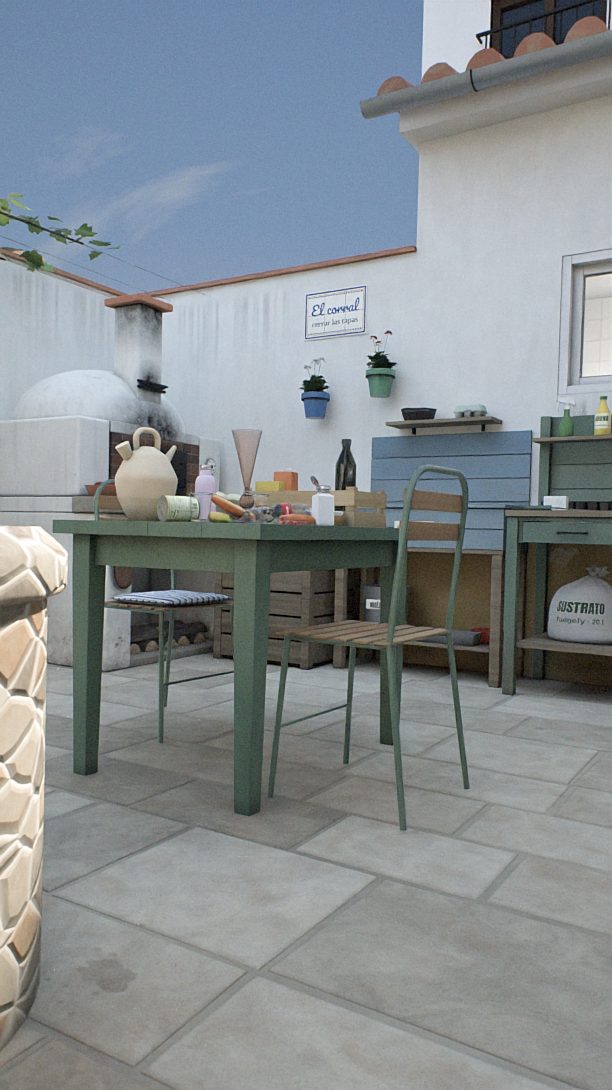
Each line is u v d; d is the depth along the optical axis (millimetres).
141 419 4628
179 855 1840
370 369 4517
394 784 2405
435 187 4509
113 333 5571
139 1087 1085
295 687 3823
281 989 1319
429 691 3803
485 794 2323
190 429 5432
